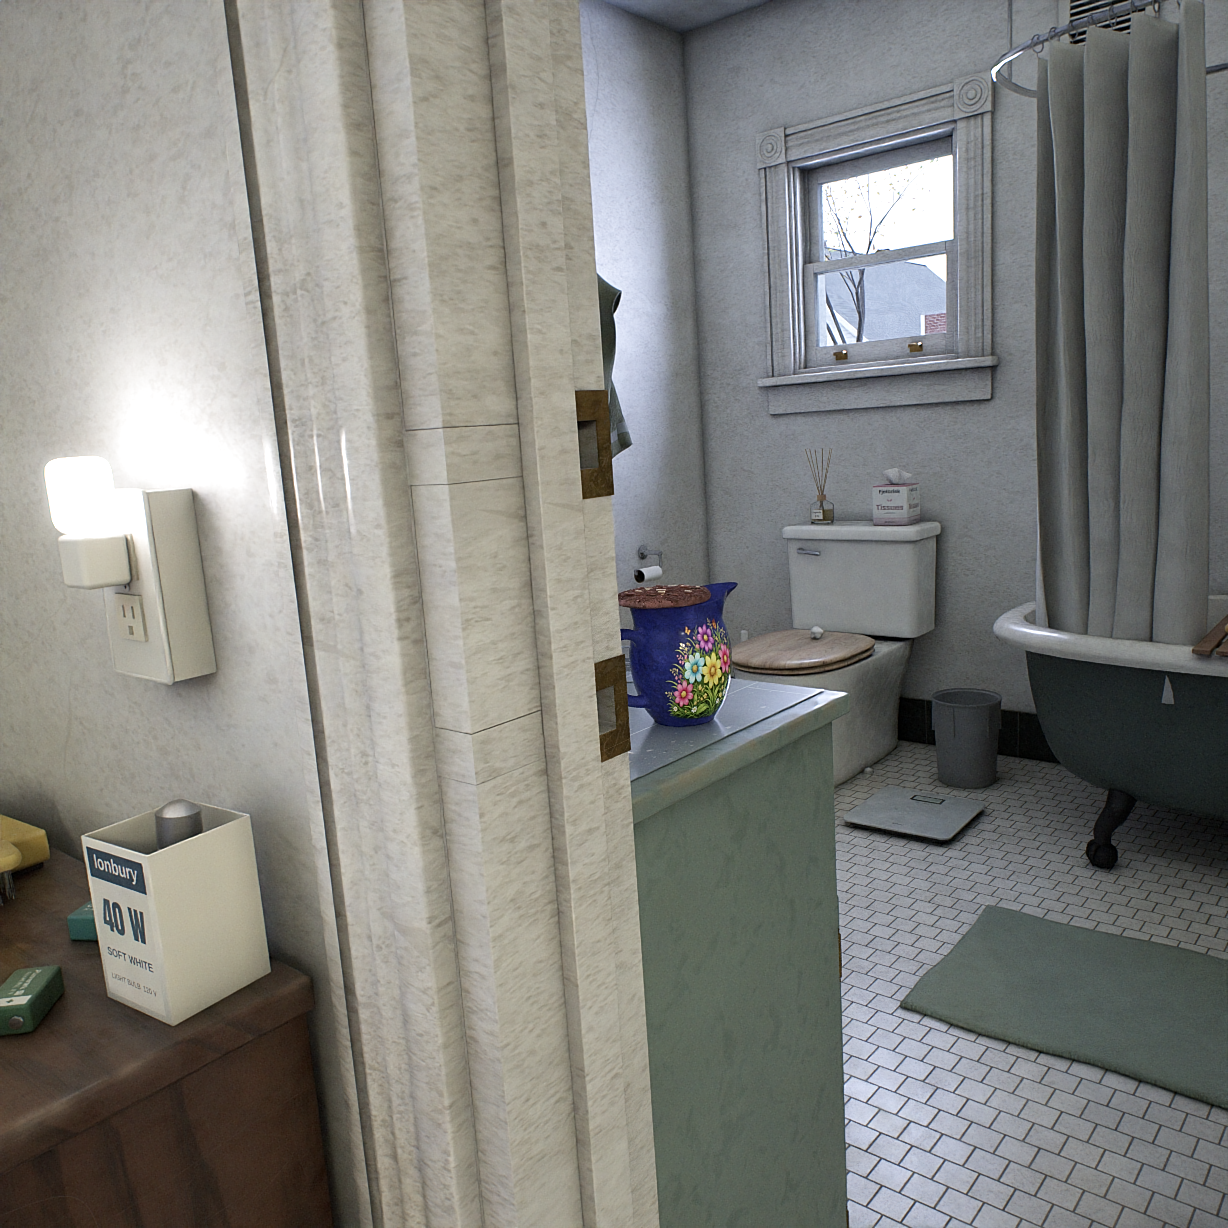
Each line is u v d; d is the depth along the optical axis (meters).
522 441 0.524
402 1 0.454
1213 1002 1.895
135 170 0.623
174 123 0.587
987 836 2.707
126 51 0.606
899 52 3.147
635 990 0.631
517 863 0.545
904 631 3.249
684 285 3.715
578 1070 0.584
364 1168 0.622
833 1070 1.141
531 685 0.544
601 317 3.141
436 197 0.475
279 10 0.486
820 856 1.085
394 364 0.500
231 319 0.585
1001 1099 1.679
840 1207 1.177
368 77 0.477
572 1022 0.580
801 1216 1.106
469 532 0.504
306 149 0.494
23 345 0.769
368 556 0.511
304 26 0.470
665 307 3.640
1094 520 2.338
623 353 3.484
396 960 0.570
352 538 0.518
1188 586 2.227
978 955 2.104
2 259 0.766
